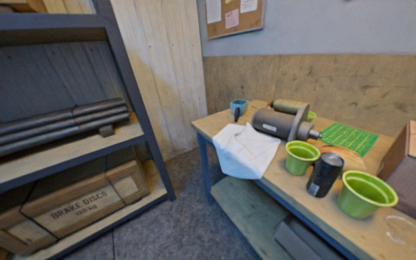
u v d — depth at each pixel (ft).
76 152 2.534
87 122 2.852
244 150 1.789
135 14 3.605
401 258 0.793
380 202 0.959
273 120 1.918
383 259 0.803
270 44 2.905
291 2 2.333
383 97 1.817
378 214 1.032
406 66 1.565
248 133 2.138
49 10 2.756
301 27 2.349
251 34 3.185
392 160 1.120
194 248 3.226
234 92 4.321
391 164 1.089
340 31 1.967
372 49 1.770
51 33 2.029
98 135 3.066
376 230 0.942
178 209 4.098
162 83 4.708
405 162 0.920
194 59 5.032
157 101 4.844
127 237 3.508
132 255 3.166
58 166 2.302
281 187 1.326
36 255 2.792
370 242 0.886
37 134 2.441
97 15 1.903
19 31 1.690
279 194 1.357
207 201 4.081
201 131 2.448
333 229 0.996
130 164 3.301
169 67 4.638
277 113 1.948
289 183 1.358
